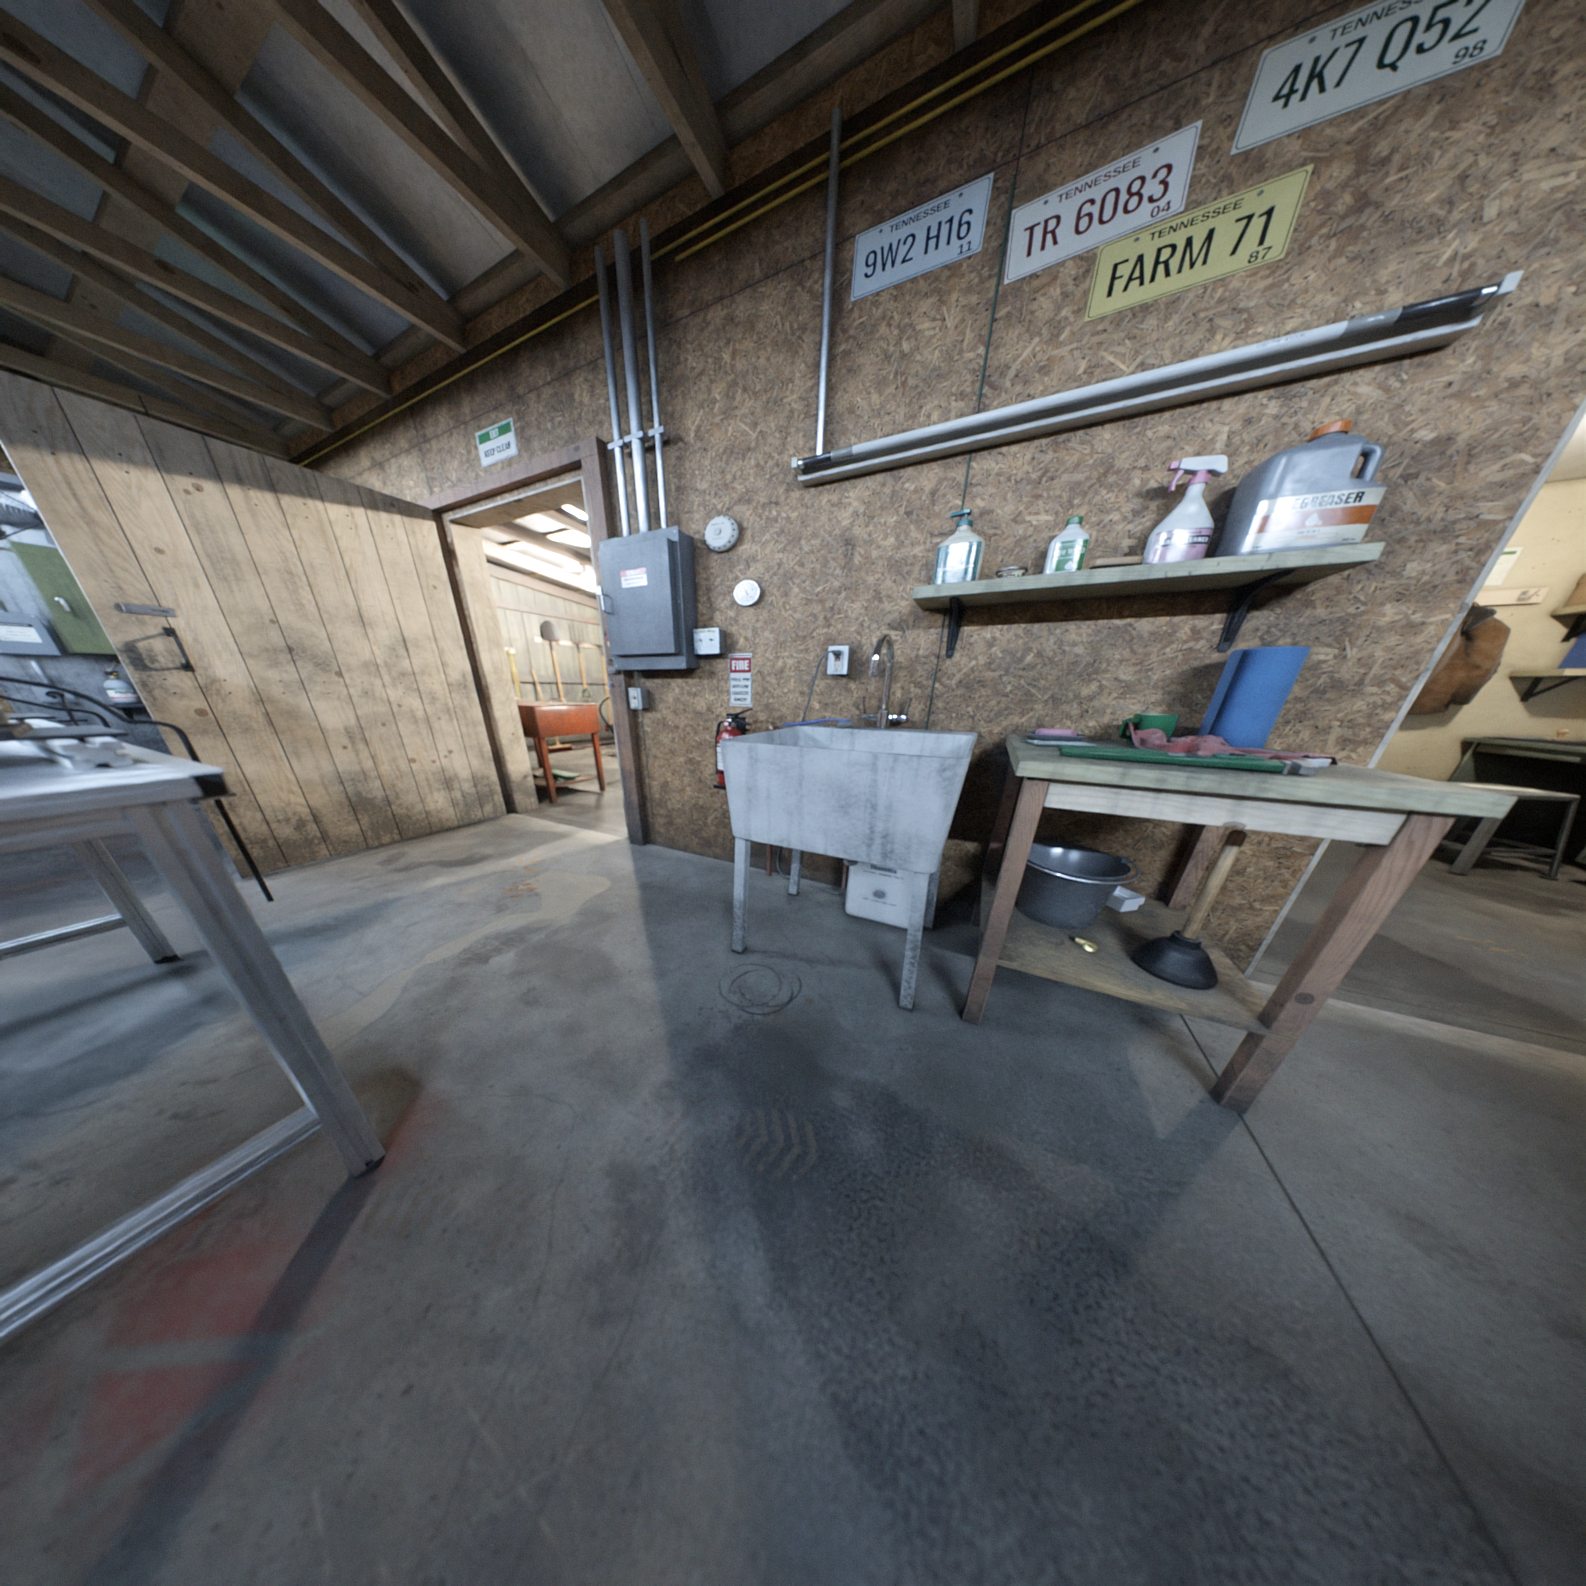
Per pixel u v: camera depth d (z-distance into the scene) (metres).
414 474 1.984
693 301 1.212
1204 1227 0.614
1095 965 0.885
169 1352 0.488
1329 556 0.745
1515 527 0.745
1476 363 0.711
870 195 0.975
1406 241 0.703
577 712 2.834
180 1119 0.749
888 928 1.380
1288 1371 0.484
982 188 0.893
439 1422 0.444
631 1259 0.572
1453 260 0.690
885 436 1.113
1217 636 0.958
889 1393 0.465
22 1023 0.954
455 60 1.009
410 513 1.870
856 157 0.957
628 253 1.211
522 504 1.805
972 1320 0.520
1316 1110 0.790
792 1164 0.689
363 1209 0.623
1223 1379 0.477
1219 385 0.815
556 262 1.305
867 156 0.956
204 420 2.134
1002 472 1.031
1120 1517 0.397
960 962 1.211
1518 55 0.618
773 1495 0.405
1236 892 1.098
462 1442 0.432
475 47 0.987
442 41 0.984
